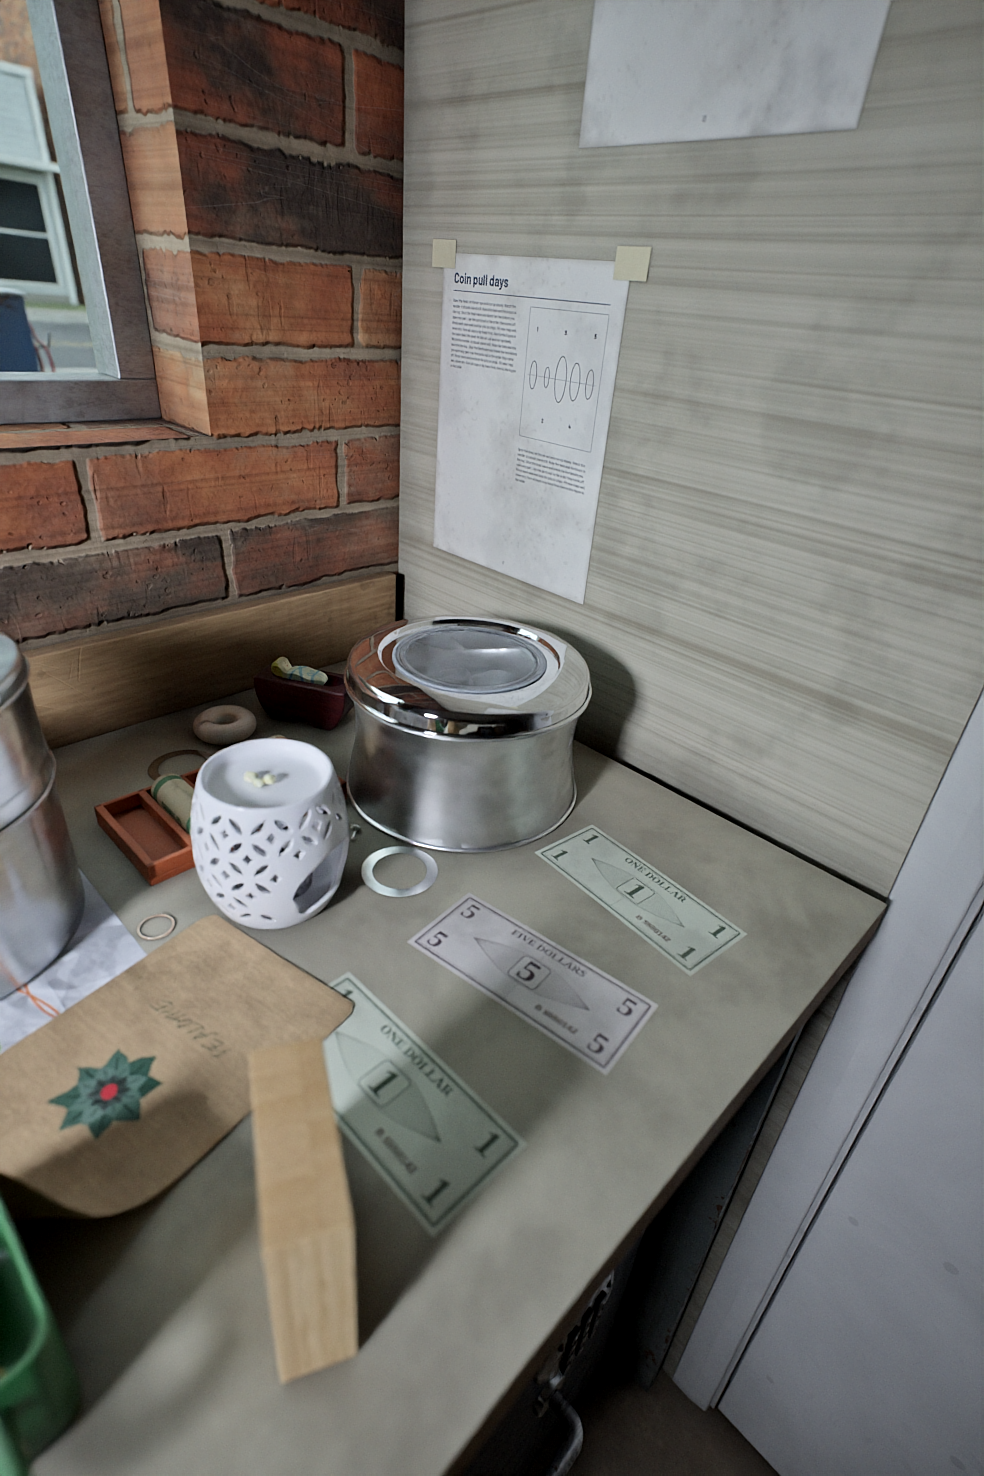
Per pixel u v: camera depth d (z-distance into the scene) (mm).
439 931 521
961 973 597
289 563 795
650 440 620
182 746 695
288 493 761
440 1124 400
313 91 630
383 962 494
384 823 608
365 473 818
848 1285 789
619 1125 408
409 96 680
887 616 535
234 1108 398
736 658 629
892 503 510
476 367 723
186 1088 405
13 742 409
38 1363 260
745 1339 935
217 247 624
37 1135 378
